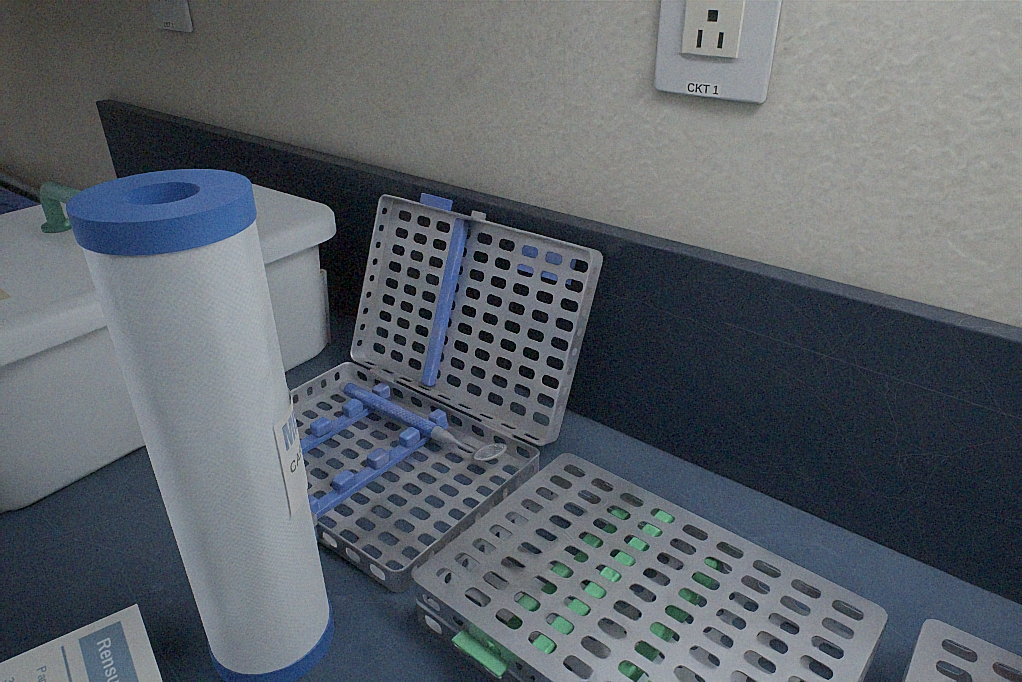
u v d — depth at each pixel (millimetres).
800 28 382
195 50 749
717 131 432
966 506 406
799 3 378
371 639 392
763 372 454
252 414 297
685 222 469
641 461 522
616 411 546
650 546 404
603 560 395
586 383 555
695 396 494
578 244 507
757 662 376
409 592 420
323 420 541
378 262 607
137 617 366
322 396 597
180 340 268
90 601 416
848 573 430
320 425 536
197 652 386
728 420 485
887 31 358
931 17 344
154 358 271
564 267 508
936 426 399
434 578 385
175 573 434
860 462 436
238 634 346
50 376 465
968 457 394
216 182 282
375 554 446
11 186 1159
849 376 419
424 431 533
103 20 846
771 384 454
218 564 323
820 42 379
